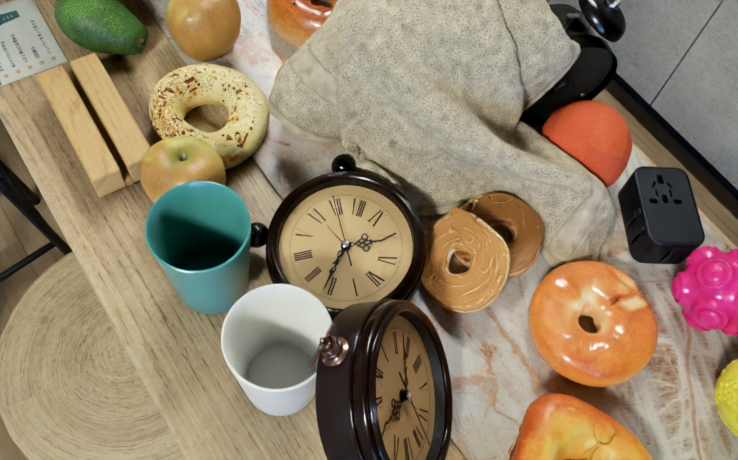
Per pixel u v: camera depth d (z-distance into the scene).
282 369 0.532
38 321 0.817
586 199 0.557
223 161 0.597
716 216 1.783
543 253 0.591
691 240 0.570
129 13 0.643
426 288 0.562
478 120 0.532
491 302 0.537
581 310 0.544
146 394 0.786
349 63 0.530
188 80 0.613
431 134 0.541
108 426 0.767
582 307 0.543
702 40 1.597
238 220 0.519
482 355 0.550
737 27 1.508
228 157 0.597
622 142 0.568
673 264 0.602
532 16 0.520
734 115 1.620
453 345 0.552
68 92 0.602
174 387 0.522
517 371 0.546
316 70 0.556
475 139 0.520
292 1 0.658
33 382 0.783
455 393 0.534
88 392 0.783
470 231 0.558
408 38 0.512
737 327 0.537
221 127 0.638
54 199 0.590
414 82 0.511
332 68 0.550
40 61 0.658
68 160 0.609
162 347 0.536
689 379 0.553
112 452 0.754
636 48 1.771
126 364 0.801
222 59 0.674
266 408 0.493
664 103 1.778
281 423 0.515
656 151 1.869
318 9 0.655
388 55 0.511
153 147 0.547
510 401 0.534
